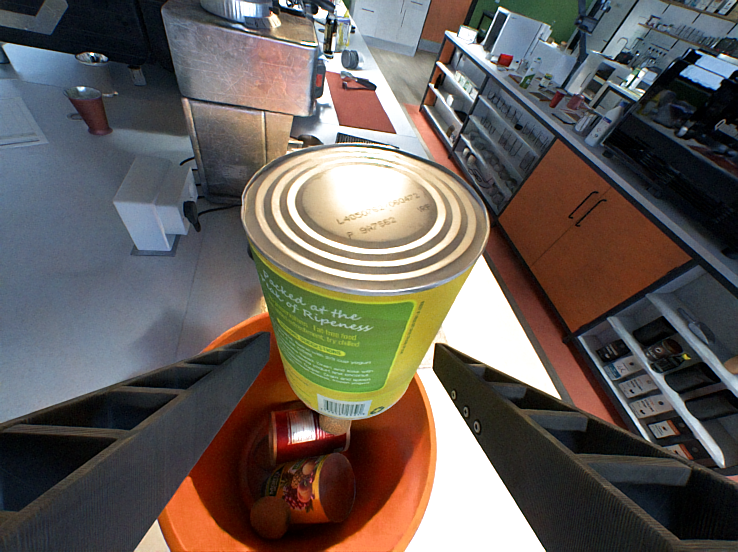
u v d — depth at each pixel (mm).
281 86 617
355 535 306
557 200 2059
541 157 2187
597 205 1799
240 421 439
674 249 1446
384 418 396
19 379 477
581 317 1890
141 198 589
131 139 921
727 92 1319
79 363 510
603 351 1850
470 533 482
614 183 1707
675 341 1531
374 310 72
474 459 554
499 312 806
